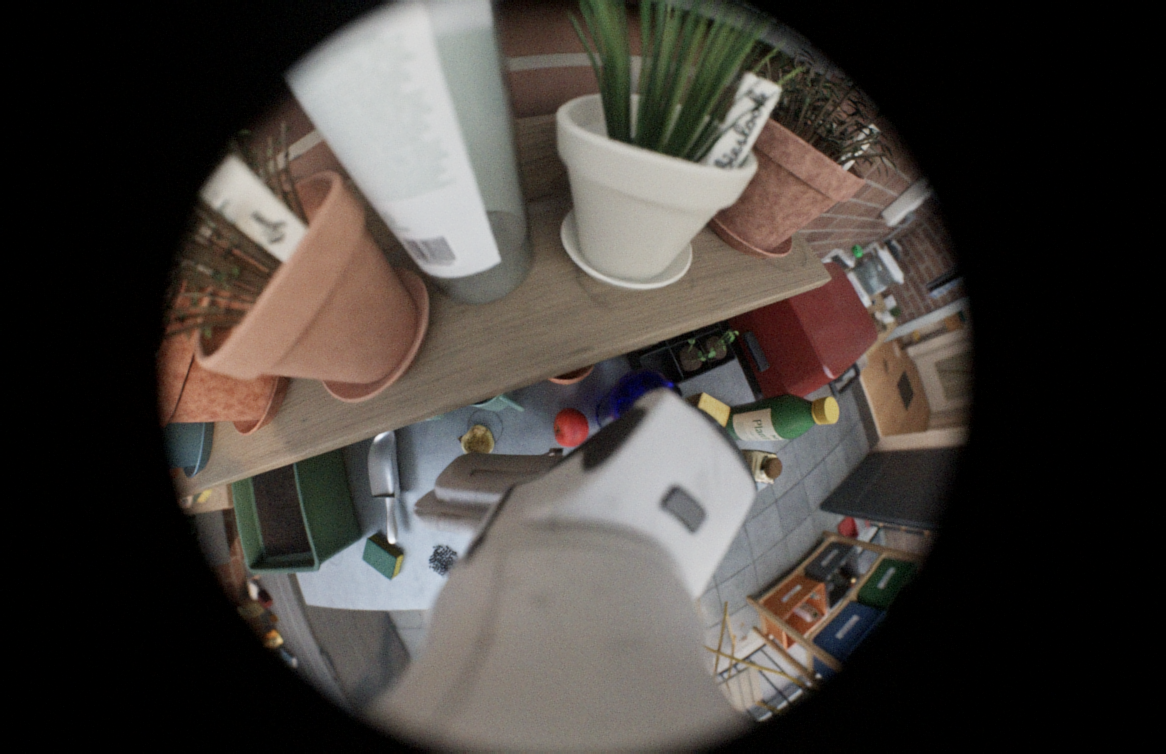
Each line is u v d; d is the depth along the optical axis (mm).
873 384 1295
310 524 230
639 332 149
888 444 1008
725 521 67
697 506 64
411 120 101
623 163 69
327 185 69
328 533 255
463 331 149
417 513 115
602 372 432
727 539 65
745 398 416
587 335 148
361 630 634
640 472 66
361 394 122
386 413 133
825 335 336
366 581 300
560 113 76
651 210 88
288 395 134
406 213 153
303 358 69
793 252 181
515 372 141
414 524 346
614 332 149
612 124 78
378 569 294
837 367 317
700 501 66
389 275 107
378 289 96
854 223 394
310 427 127
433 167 129
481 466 163
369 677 473
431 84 84
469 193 162
